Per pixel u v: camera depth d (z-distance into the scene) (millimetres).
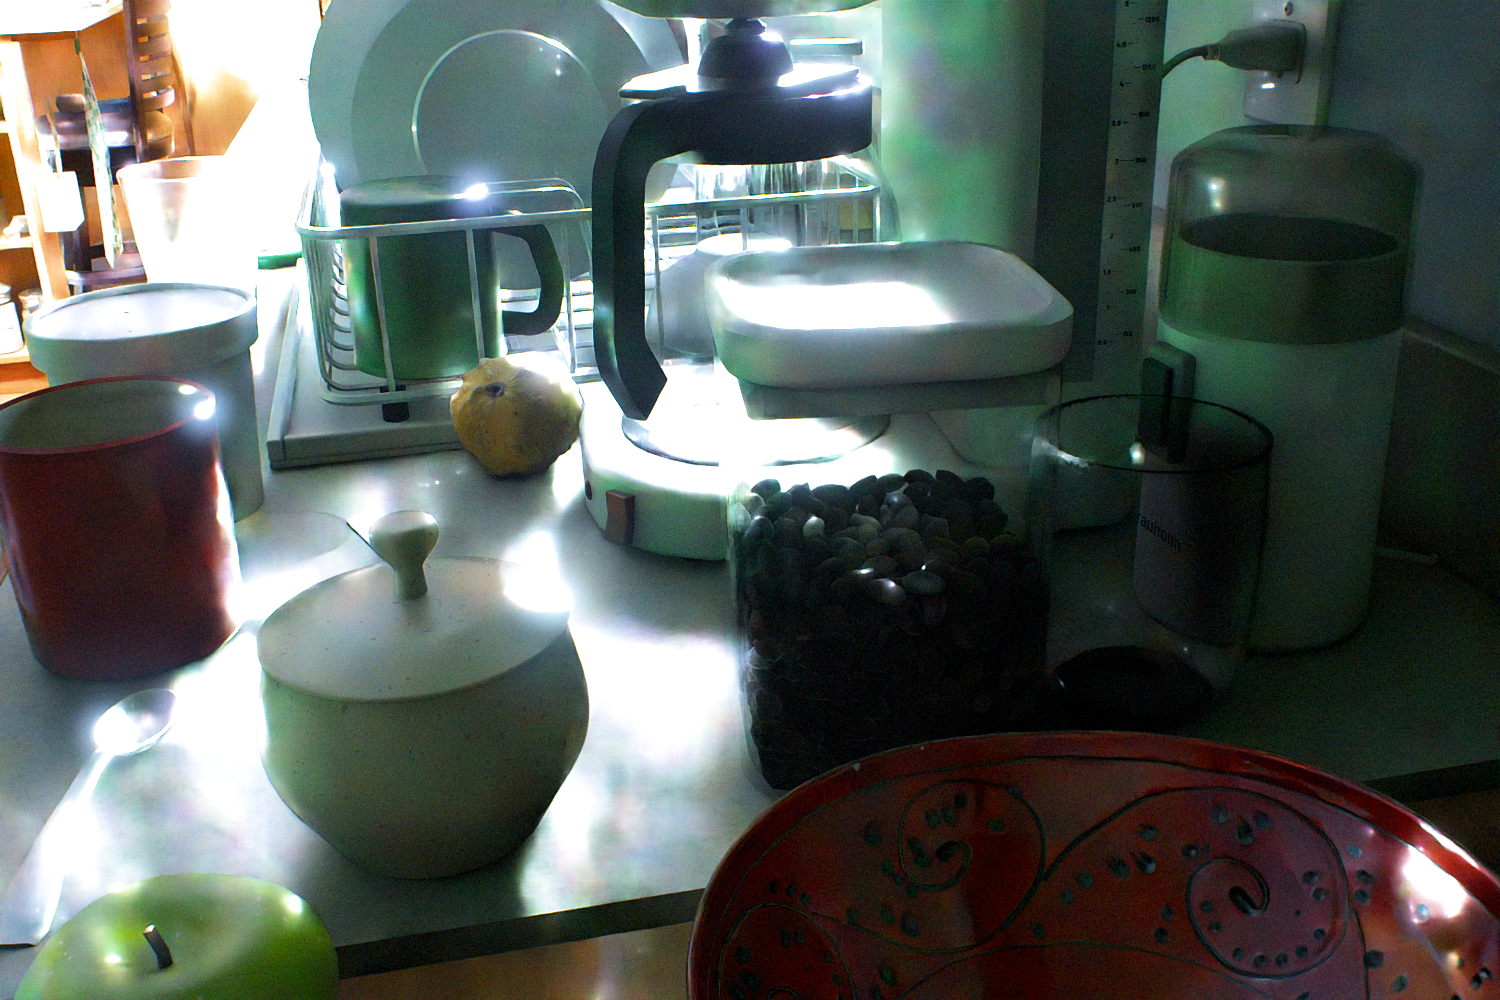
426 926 427
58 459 522
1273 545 541
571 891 440
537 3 943
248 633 597
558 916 433
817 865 364
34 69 4517
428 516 436
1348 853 359
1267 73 736
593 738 518
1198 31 809
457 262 794
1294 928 361
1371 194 676
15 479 528
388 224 752
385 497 726
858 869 372
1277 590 547
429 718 409
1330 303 509
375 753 409
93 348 636
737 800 481
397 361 805
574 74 944
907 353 415
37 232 3679
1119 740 390
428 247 784
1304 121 712
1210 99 805
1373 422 532
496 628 428
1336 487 534
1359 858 357
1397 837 351
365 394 782
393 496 726
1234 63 713
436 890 442
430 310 795
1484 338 613
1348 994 345
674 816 474
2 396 3817
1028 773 392
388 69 931
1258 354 519
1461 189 617
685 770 498
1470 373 594
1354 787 360
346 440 767
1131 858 384
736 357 421
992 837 388
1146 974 372
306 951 327
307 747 415
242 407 691
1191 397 540
